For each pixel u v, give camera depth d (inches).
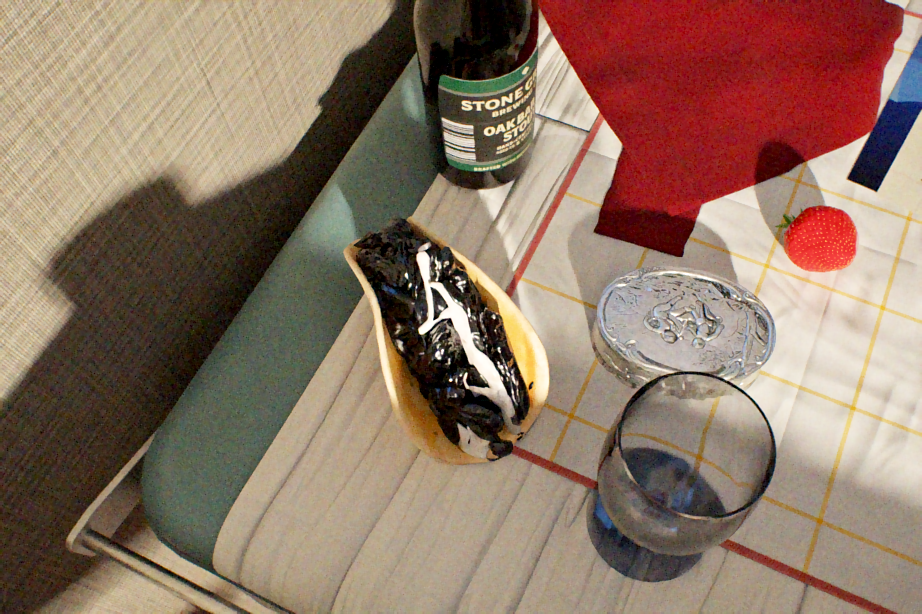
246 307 19.96
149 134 18.39
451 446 17.50
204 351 24.17
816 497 17.14
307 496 17.41
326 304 19.70
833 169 20.92
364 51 26.17
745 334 17.56
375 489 17.48
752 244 19.97
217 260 22.94
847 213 18.71
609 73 22.34
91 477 21.37
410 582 16.55
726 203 20.53
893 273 19.51
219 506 17.55
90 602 23.68
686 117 21.51
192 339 23.31
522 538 16.94
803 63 21.75
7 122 14.81
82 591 23.06
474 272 16.94
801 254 18.71
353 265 17.58
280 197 24.81
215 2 18.73
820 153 21.07
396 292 16.92
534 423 18.03
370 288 16.92
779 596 16.31
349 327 19.26
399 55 28.63
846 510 17.00
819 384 18.28
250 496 17.43
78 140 16.52
